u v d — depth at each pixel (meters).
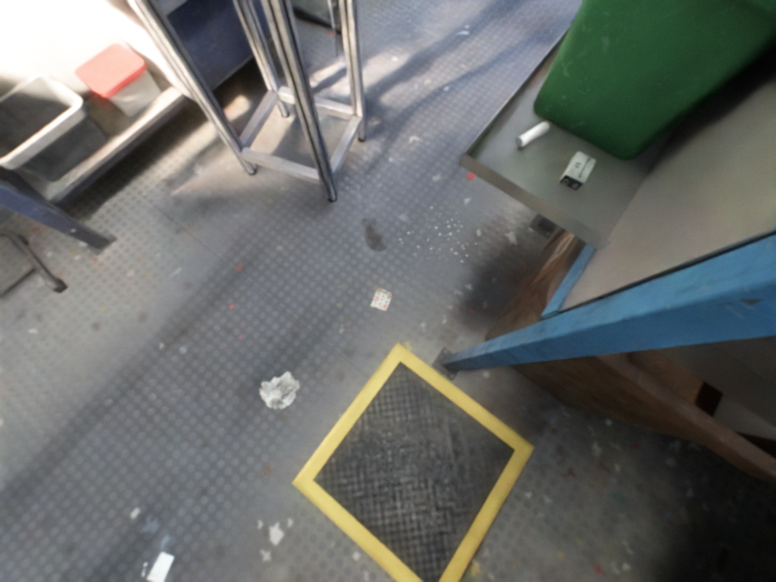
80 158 1.084
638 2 0.291
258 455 0.979
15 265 1.168
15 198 0.892
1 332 1.094
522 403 1.022
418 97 1.402
